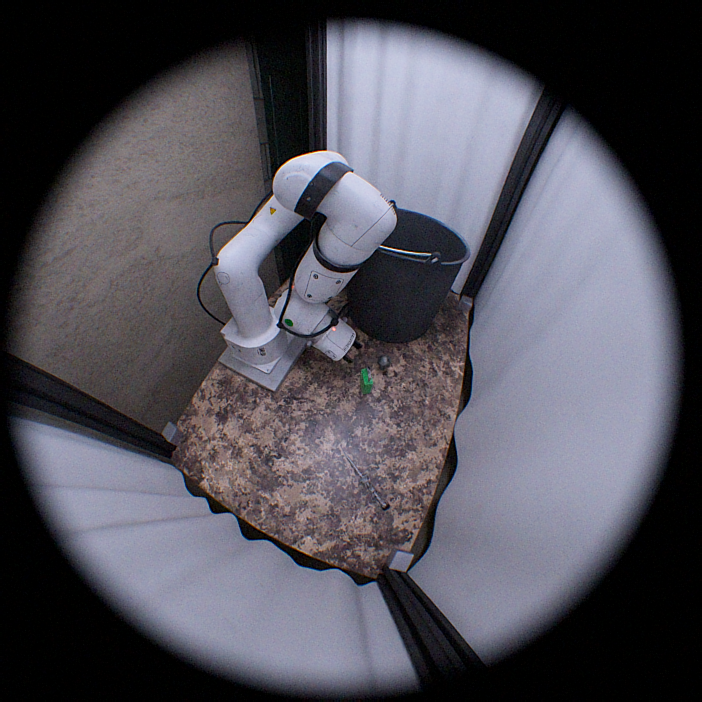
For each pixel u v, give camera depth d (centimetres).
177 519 19.2
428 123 33.0
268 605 14.1
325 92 31.0
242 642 8.3
